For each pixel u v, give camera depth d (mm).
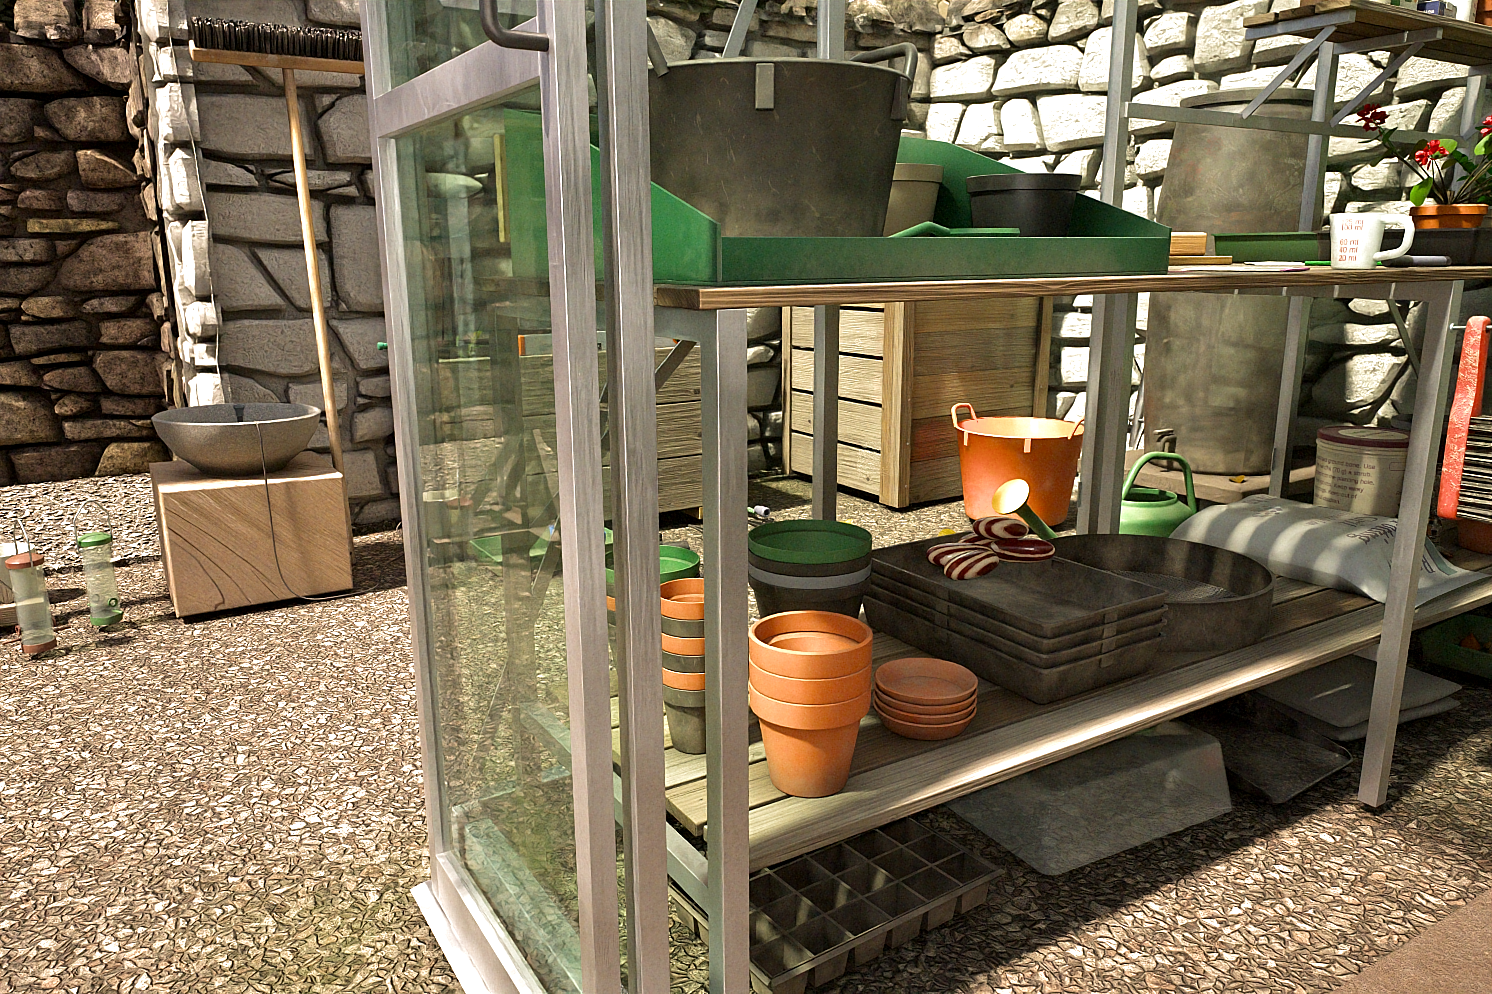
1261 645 1517
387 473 3324
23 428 3860
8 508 3526
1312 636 1551
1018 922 1362
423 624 1273
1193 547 1780
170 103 2724
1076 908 1390
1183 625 1487
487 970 1191
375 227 3161
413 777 1749
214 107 2873
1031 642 1308
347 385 3229
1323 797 1667
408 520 1238
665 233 928
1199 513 1975
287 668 2212
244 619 2510
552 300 779
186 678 2163
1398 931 1339
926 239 972
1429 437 1466
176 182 2799
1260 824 1590
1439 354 1442
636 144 756
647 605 837
